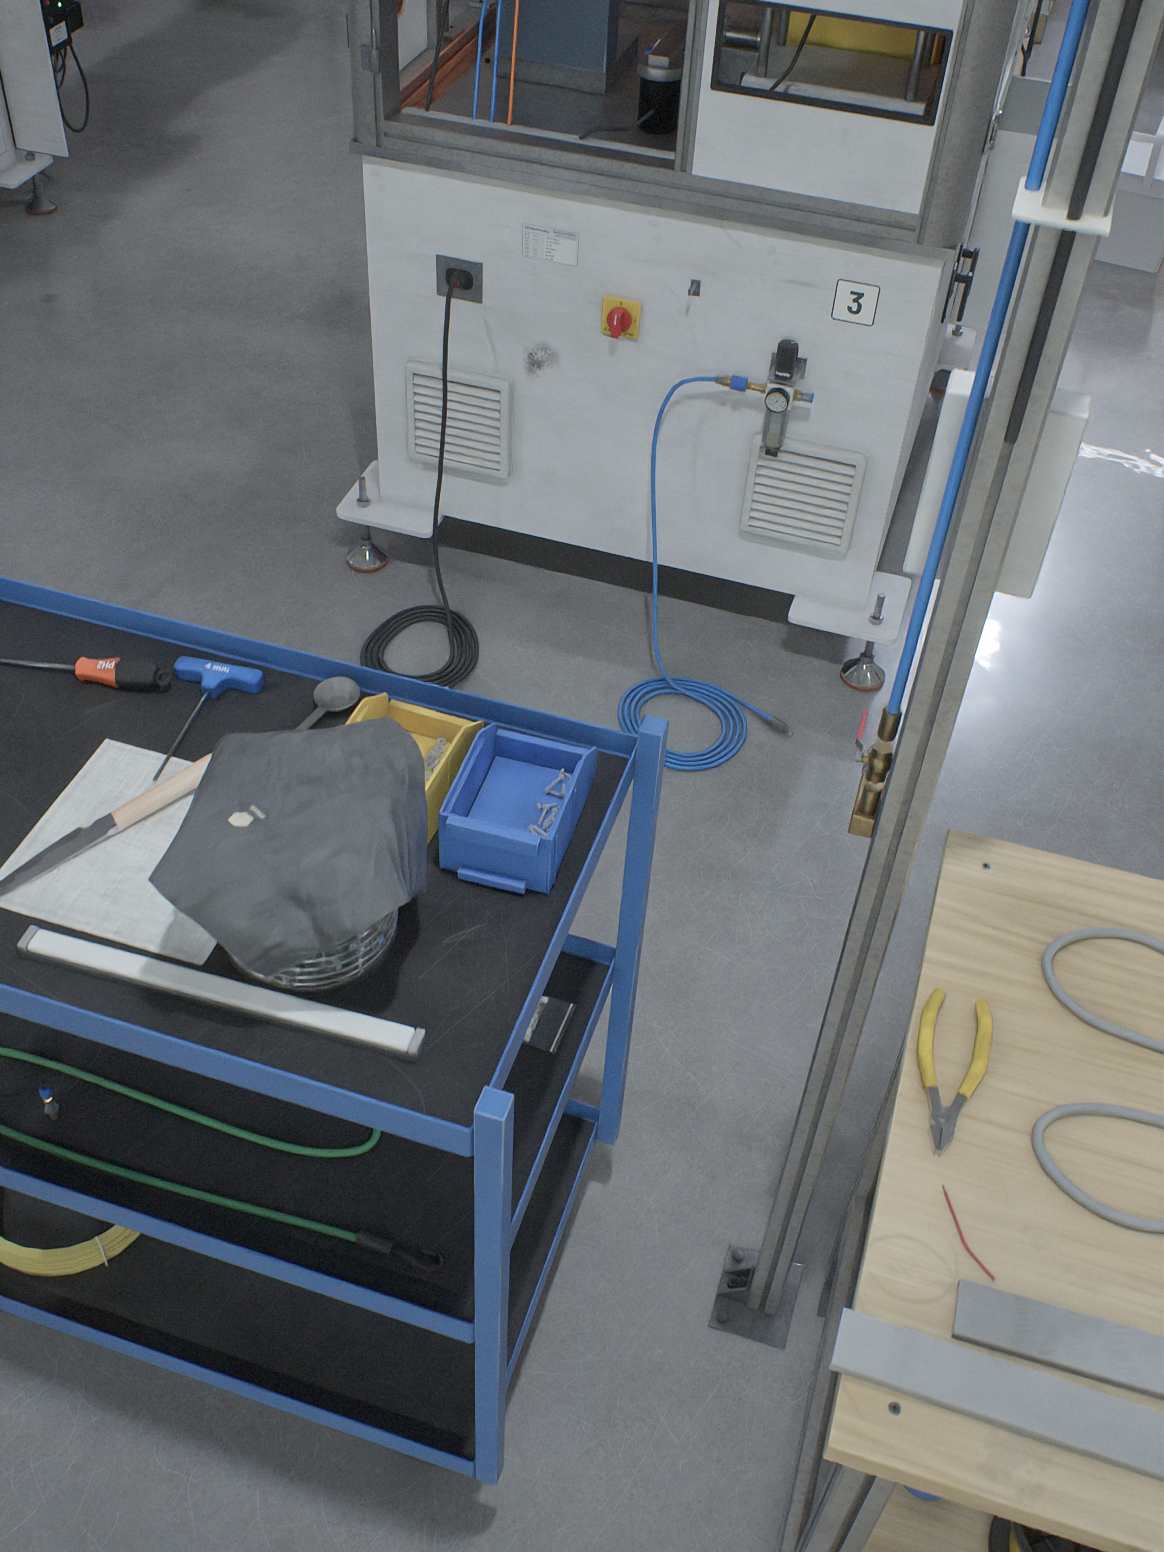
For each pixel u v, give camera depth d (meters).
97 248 3.939
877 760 1.268
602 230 2.430
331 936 1.167
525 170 2.381
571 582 3.009
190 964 1.290
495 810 1.431
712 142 2.261
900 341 2.400
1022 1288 1.114
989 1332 1.079
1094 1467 1.023
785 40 2.389
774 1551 1.727
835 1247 1.910
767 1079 2.189
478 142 2.373
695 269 2.426
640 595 2.989
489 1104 1.137
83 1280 1.773
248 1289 1.775
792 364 2.436
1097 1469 1.022
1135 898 1.397
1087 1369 1.062
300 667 1.560
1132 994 1.316
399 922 1.333
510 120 2.400
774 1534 1.741
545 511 2.842
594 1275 1.960
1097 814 2.609
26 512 3.094
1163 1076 1.255
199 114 4.597
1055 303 0.943
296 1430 1.800
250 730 1.500
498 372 2.669
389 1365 1.718
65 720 1.498
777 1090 2.176
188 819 1.183
